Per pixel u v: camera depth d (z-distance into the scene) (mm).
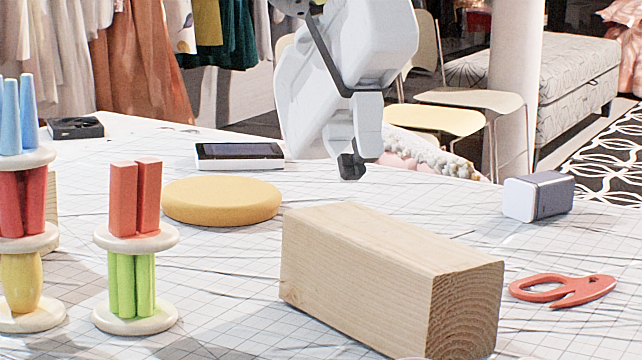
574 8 10808
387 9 716
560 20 10123
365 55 719
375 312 925
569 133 6116
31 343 917
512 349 946
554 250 1212
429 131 4089
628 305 1052
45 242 928
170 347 927
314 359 916
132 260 948
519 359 920
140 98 4249
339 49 761
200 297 1042
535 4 4762
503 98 4654
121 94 4260
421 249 929
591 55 5880
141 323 949
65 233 1209
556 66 5382
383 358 922
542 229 1287
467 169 1791
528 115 4895
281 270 1031
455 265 894
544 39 6302
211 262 1139
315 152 861
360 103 756
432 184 1464
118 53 4225
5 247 911
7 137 902
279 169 1511
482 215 1334
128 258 943
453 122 4144
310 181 1458
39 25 3759
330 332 973
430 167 1871
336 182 1458
